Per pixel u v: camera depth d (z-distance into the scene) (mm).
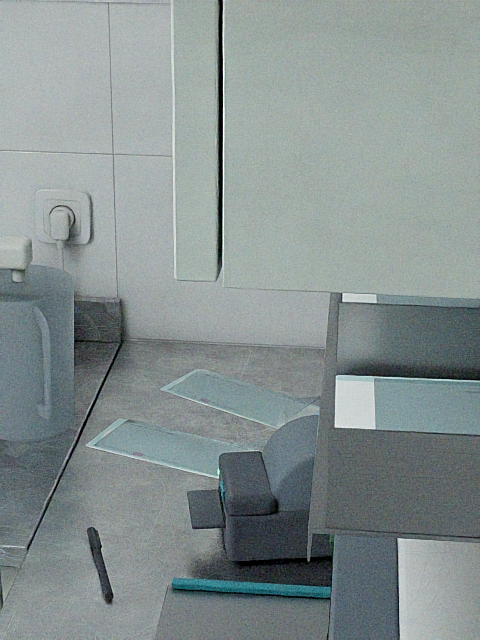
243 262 521
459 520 853
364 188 504
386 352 1052
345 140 498
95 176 1966
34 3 1875
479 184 499
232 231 516
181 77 496
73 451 1718
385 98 490
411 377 1058
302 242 515
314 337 2030
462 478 841
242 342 2046
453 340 1042
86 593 1417
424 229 508
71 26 1883
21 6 1879
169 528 1541
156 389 1891
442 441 832
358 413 981
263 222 513
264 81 492
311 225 512
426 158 497
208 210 515
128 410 1828
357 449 841
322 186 505
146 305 2038
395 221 508
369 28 481
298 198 508
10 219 2006
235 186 509
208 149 506
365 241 512
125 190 1970
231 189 510
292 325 2026
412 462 840
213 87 496
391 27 480
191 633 1256
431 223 507
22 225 2008
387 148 497
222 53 495
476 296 516
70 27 1883
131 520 1557
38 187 1982
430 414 980
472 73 483
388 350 1051
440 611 1077
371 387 1023
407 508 853
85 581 1438
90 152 1952
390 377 1041
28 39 1896
